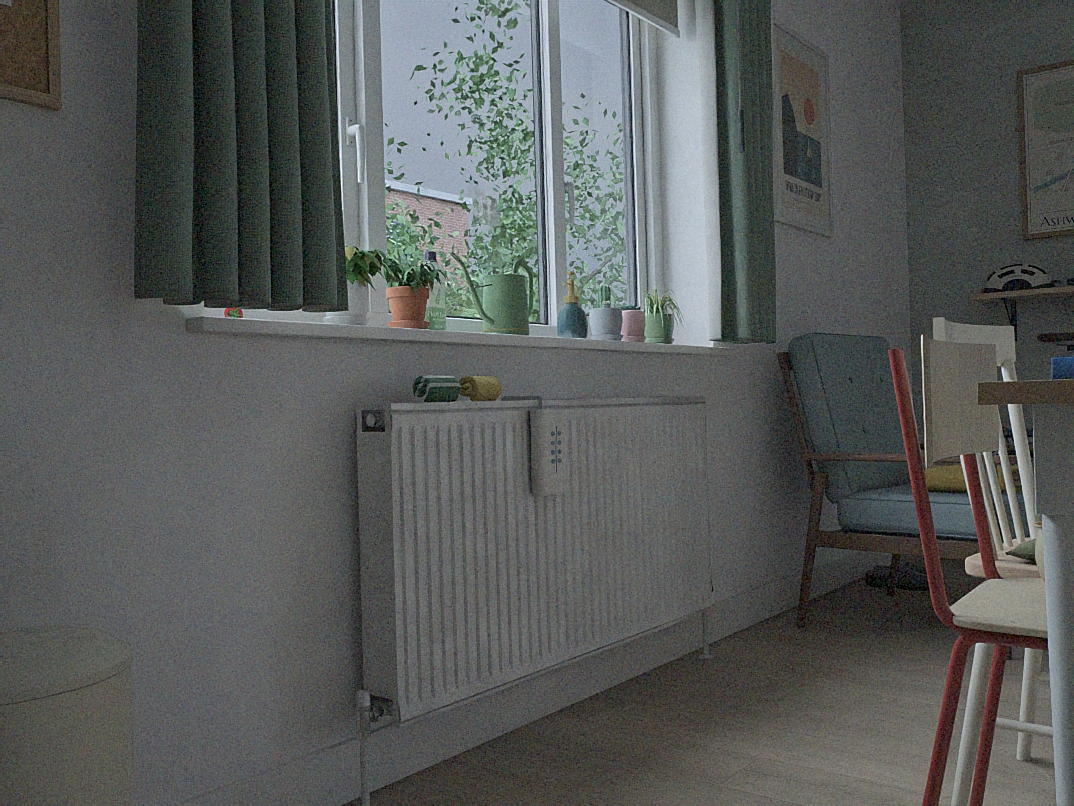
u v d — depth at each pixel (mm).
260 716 1724
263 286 1545
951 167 4499
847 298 3996
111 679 1171
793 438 3539
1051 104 4232
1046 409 1097
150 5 1460
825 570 3699
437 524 1907
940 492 3016
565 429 2161
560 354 2447
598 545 2330
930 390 1246
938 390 1405
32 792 1081
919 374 4597
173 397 1609
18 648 1160
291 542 1787
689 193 3126
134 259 1458
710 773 1946
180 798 1599
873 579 3791
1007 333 1968
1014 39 4330
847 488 3094
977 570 1680
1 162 1407
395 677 1812
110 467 1522
